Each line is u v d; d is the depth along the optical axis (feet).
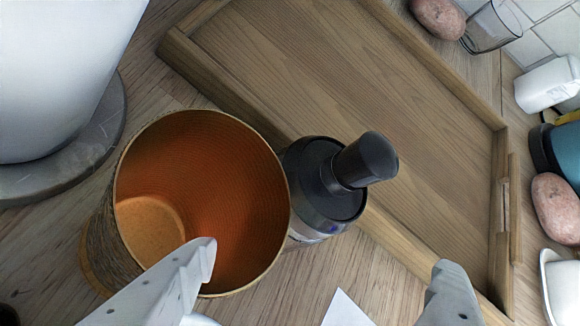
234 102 1.108
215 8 1.207
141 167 0.765
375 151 0.666
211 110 0.653
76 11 0.447
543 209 1.811
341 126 1.373
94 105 0.771
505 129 1.925
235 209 0.773
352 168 0.686
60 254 0.777
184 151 0.758
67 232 0.801
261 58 1.312
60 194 0.826
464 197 1.583
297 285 1.028
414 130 1.611
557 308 1.536
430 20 2.069
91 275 0.762
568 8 2.431
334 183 0.728
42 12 0.429
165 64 1.125
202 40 1.205
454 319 0.259
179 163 0.795
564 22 2.489
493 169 1.794
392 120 1.559
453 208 1.508
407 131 1.580
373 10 1.848
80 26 0.474
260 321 0.932
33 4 0.416
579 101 2.773
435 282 0.295
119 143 0.945
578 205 1.767
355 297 1.110
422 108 1.725
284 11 1.503
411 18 2.157
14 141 0.685
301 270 1.055
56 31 0.464
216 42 1.234
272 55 1.349
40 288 0.735
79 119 0.750
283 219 0.649
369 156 0.661
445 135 1.725
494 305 1.333
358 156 0.670
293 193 0.726
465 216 1.527
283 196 0.669
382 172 0.661
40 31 0.455
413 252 1.198
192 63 1.080
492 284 1.391
